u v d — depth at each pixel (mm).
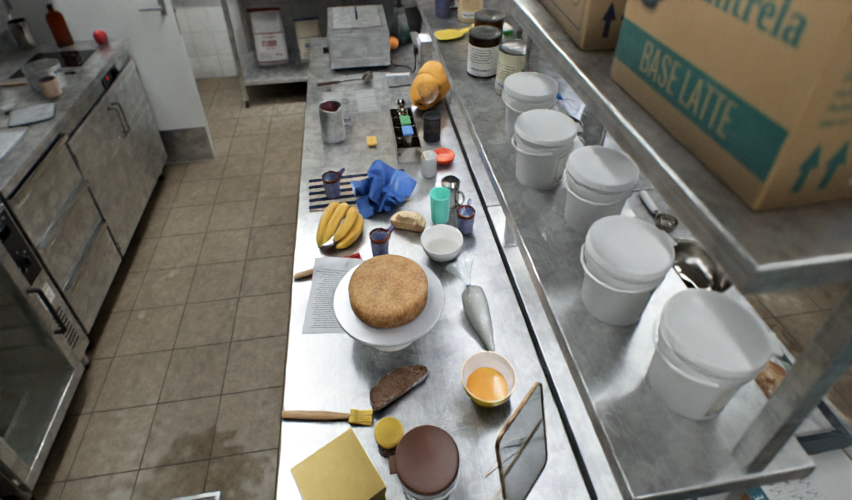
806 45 365
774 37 390
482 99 1414
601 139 2065
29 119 2277
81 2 3031
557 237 973
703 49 467
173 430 2183
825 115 380
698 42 473
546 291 868
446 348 1335
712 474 633
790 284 398
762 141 412
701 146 484
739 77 429
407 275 1294
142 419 2223
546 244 958
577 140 1244
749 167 429
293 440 1147
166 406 2270
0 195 1900
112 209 2726
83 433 2176
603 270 758
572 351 774
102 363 2445
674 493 620
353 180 1912
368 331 1232
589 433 1155
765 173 413
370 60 2662
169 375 2391
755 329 648
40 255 2099
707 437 669
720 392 640
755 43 409
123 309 2701
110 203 2711
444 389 1243
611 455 660
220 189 3520
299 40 4441
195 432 2176
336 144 2118
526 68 1292
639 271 726
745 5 414
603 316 809
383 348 1321
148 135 3275
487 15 1582
